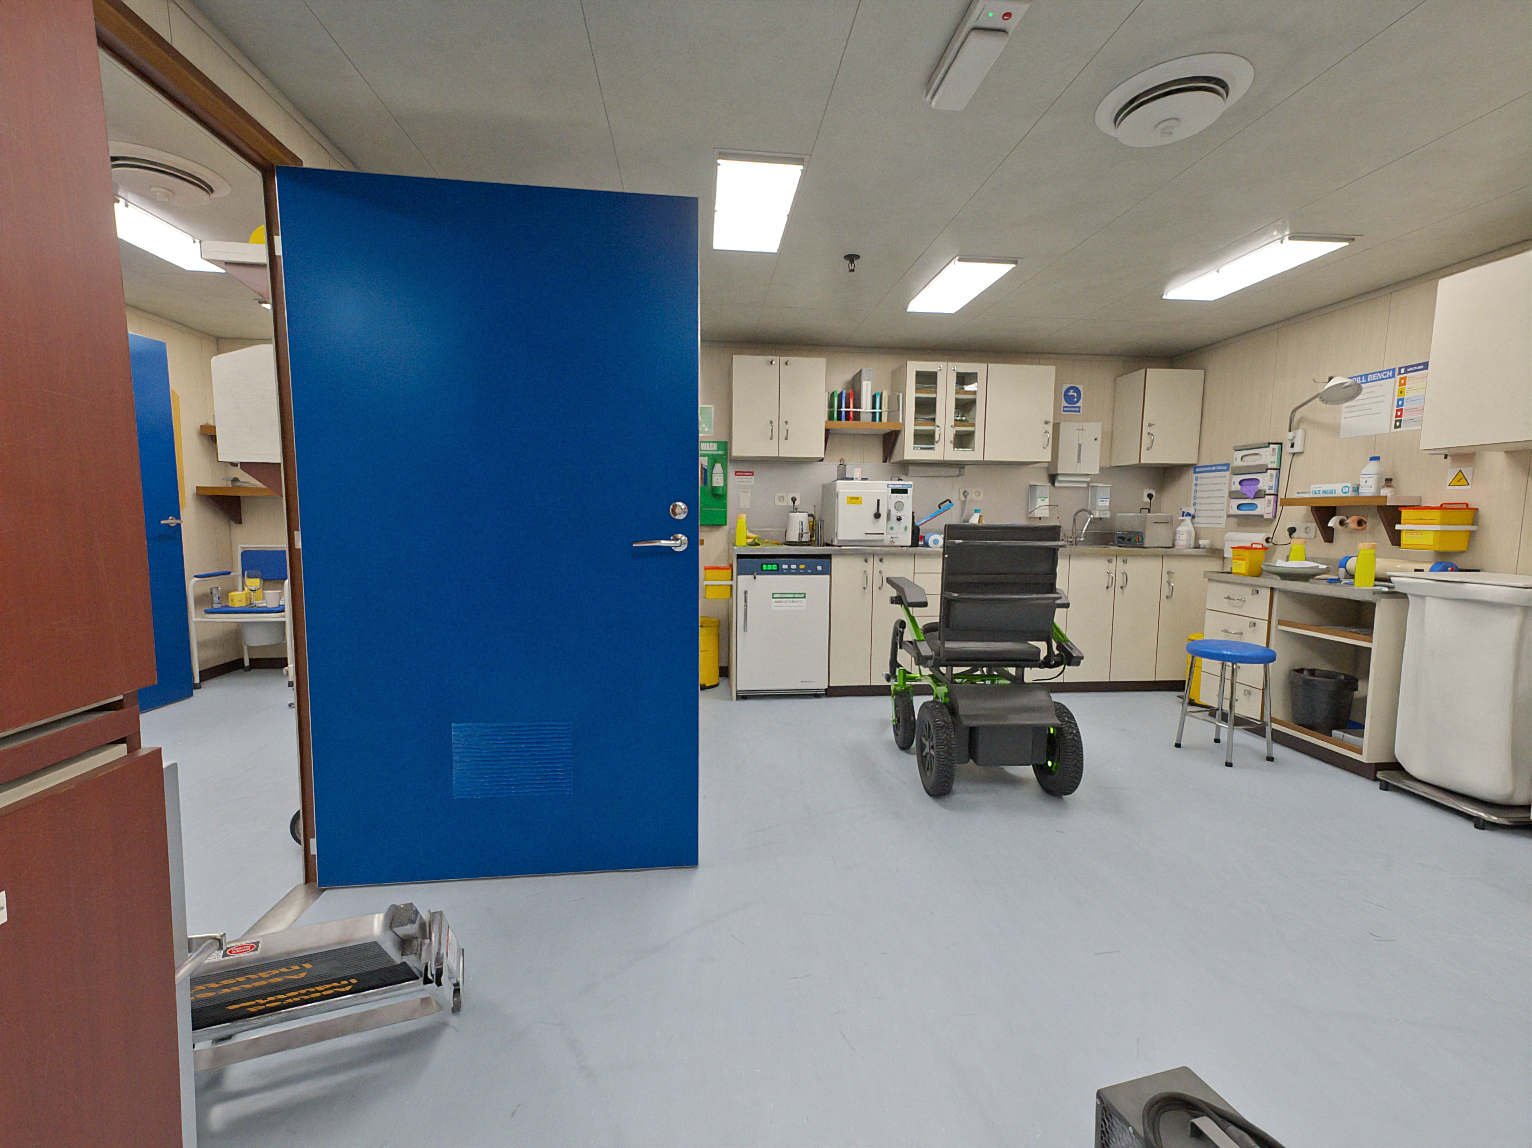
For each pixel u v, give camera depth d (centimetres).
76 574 63.3
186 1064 85.7
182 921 84.4
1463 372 258.7
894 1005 152.4
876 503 385.8
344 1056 138.1
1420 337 308.5
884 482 389.5
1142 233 261.3
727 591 389.1
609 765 202.2
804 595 387.6
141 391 360.0
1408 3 147.3
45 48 61.5
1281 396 378.2
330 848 195.4
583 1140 120.0
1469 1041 147.2
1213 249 277.2
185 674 387.4
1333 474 347.9
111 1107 68.1
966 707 254.2
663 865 207.1
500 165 214.4
